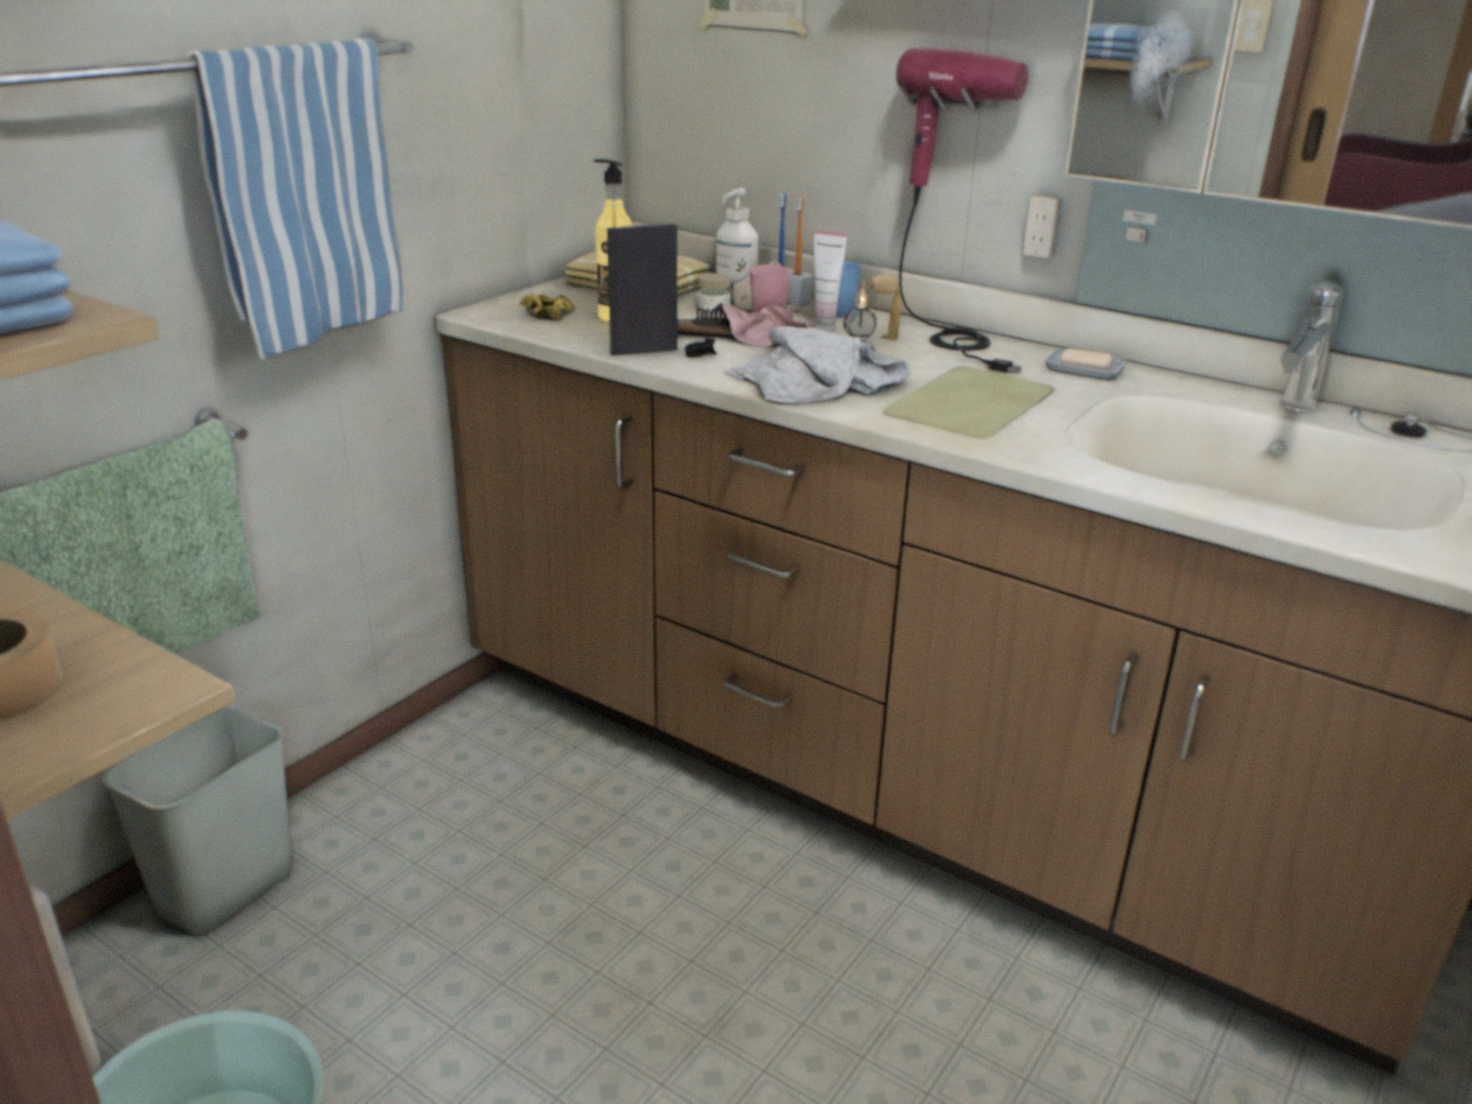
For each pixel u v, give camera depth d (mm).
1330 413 1771
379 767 2243
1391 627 1387
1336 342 1778
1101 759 1681
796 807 2167
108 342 909
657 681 2158
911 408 1741
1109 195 1887
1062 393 1824
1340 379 1788
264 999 1761
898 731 1876
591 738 2336
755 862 2038
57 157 1534
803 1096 1634
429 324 2120
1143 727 1623
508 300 2202
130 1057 1312
